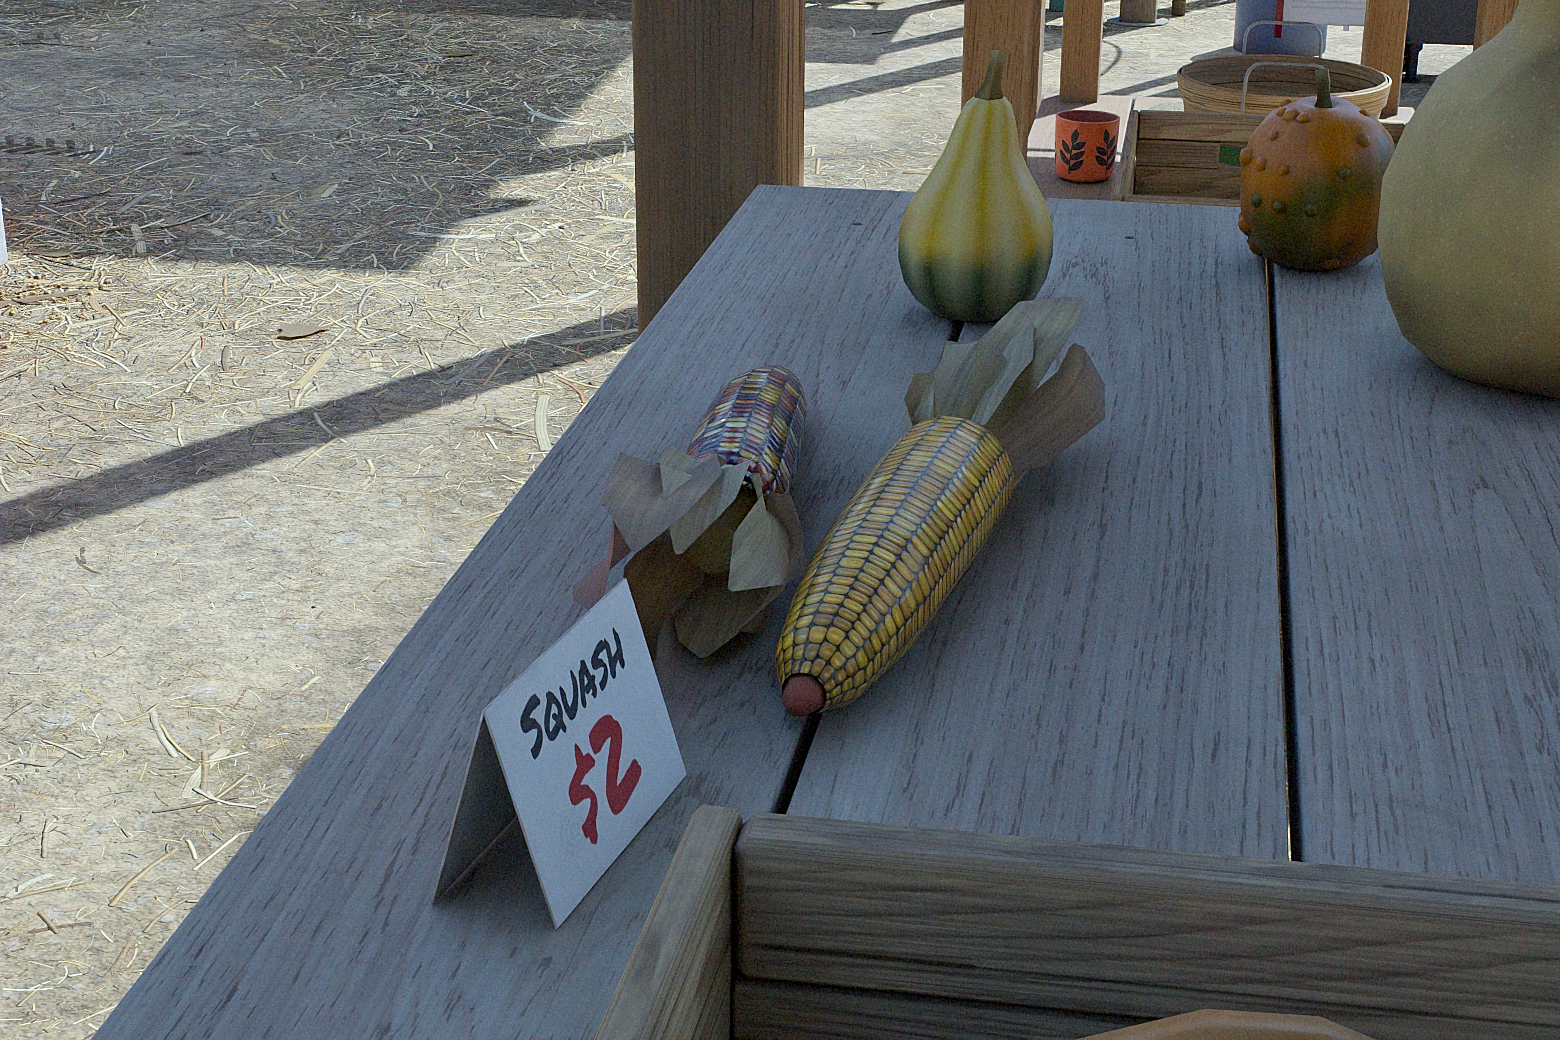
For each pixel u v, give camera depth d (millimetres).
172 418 3065
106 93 4948
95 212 4039
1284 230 1164
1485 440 957
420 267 3730
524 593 811
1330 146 1148
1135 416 983
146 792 2131
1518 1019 437
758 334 1086
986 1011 458
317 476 2872
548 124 4690
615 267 3734
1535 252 947
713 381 1023
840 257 1208
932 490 786
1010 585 819
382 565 2617
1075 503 891
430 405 3116
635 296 3586
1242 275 1180
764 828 458
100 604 2516
